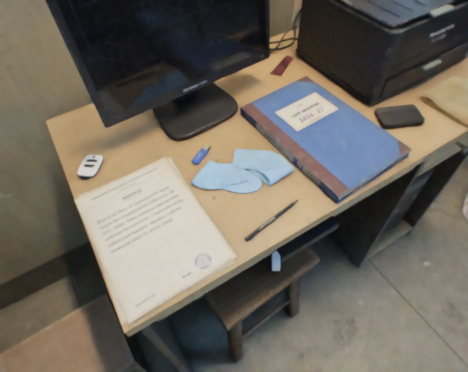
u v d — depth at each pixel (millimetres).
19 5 701
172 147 766
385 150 703
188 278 568
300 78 871
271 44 1020
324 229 740
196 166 727
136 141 784
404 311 1245
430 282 1308
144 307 541
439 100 806
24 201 1033
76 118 844
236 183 688
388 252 1393
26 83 809
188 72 734
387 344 1179
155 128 808
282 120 774
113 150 768
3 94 799
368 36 728
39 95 844
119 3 577
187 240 614
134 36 624
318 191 672
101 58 614
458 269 1335
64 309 1305
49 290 1355
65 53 810
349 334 1204
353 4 732
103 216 655
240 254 594
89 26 572
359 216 1182
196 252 598
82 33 572
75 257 1337
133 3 590
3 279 1210
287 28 1119
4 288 1243
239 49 774
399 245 1410
